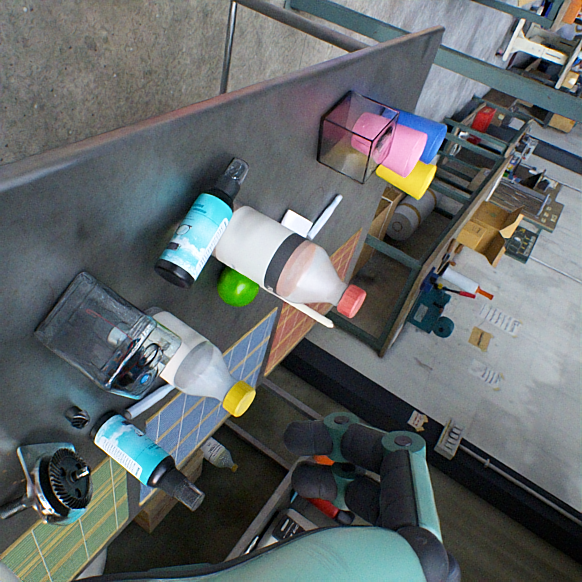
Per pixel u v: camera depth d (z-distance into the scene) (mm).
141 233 462
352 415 176
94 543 742
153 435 724
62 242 383
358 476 168
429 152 876
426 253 2776
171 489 540
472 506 2492
